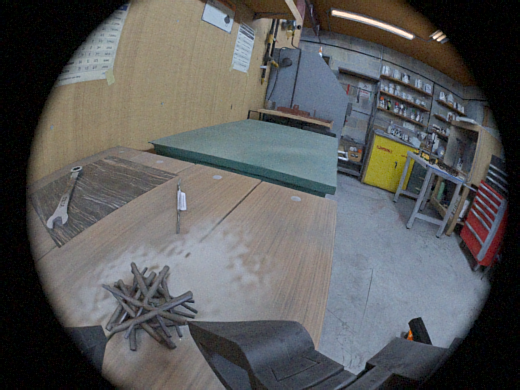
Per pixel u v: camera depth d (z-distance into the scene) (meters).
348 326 1.081
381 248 1.865
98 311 0.114
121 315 0.122
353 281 1.445
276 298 0.176
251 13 0.867
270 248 0.237
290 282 0.196
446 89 2.694
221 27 0.712
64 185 0.260
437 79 2.698
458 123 2.205
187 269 0.186
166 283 0.156
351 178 3.635
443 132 2.999
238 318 0.152
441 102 2.758
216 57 0.789
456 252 1.909
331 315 1.158
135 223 0.229
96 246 0.177
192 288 0.168
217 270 0.194
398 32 1.897
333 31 3.021
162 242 0.212
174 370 0.098
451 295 1.260
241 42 0.919
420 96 3.005
